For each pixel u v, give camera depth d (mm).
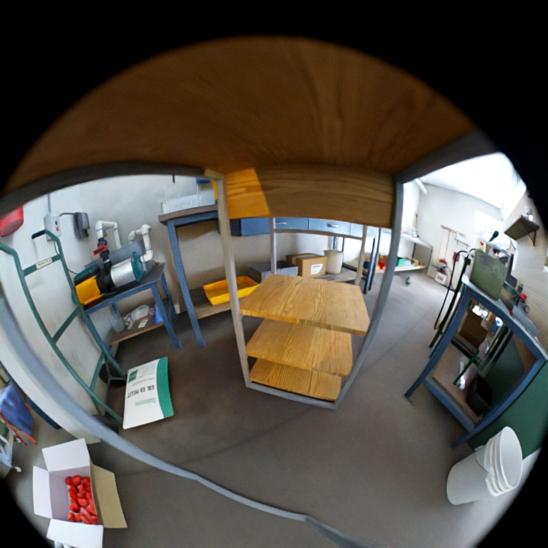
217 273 1584
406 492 330
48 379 92
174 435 667
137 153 103
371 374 906
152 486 437
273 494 468
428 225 2434
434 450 426
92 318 863
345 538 115
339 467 528
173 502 400
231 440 669
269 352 754
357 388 842
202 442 653
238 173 331
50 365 351
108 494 284
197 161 217
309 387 812
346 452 577
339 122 82
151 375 828
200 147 158
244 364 788
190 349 1170
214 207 694
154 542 206
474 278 307
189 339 1263
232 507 421
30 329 235
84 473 303
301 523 353
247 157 239
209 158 215
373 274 1748
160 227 1085
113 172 102
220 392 883
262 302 661
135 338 1309
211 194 1115
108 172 94
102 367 761
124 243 986
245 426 726
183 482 487
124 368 1011
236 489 487
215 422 741
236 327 660
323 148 175
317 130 115
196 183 984
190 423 728
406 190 1936
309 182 300
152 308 1281
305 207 347
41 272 294
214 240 1385
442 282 2561
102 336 977
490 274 215
